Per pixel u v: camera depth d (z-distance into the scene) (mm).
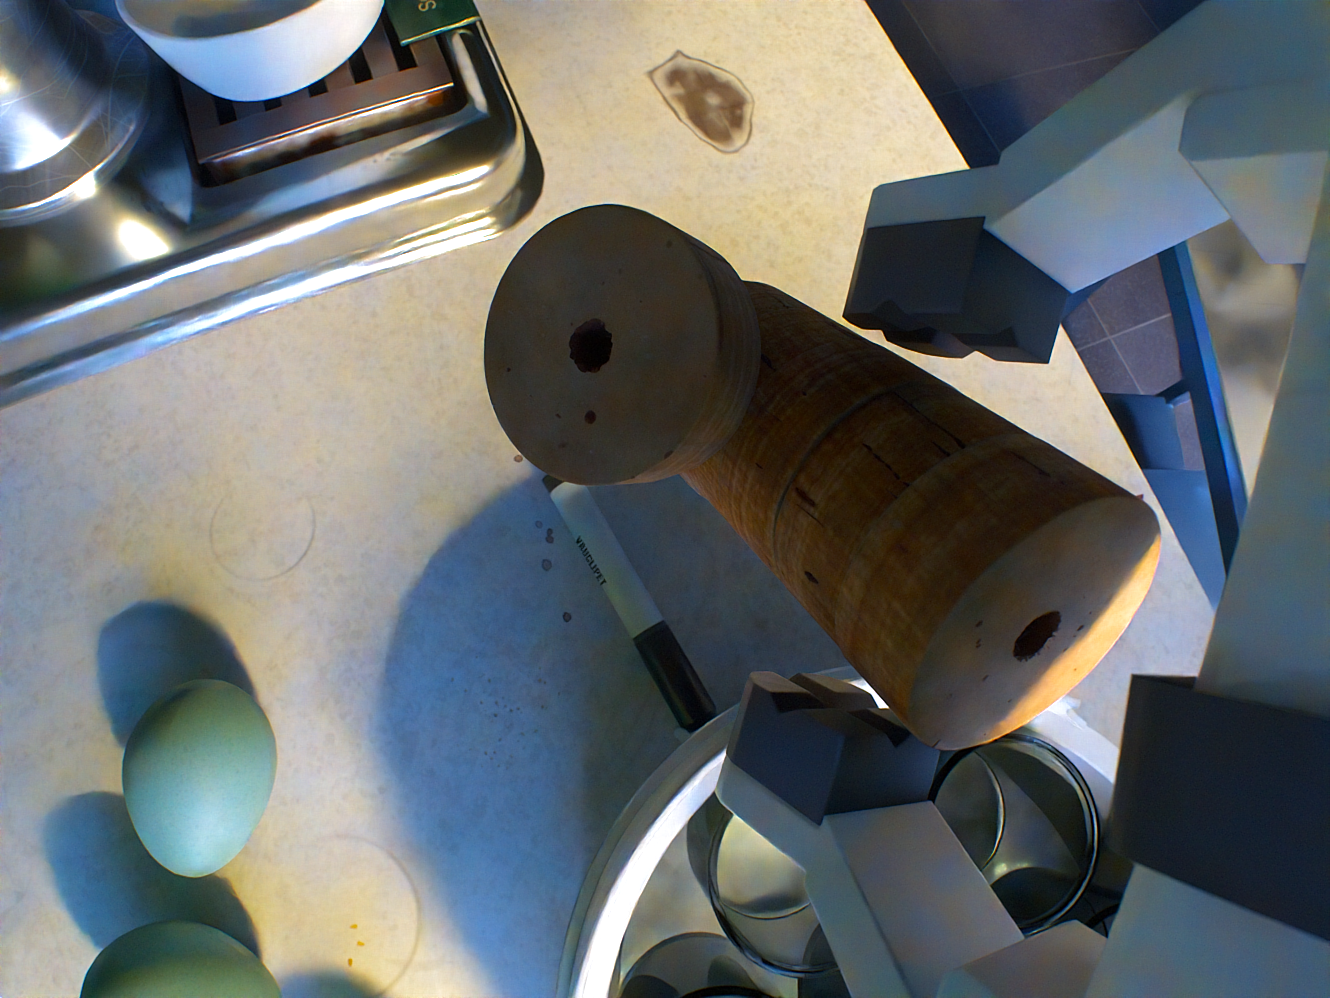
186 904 311
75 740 323
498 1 449
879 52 465
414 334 388
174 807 270
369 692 341
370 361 382
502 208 407
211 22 350
